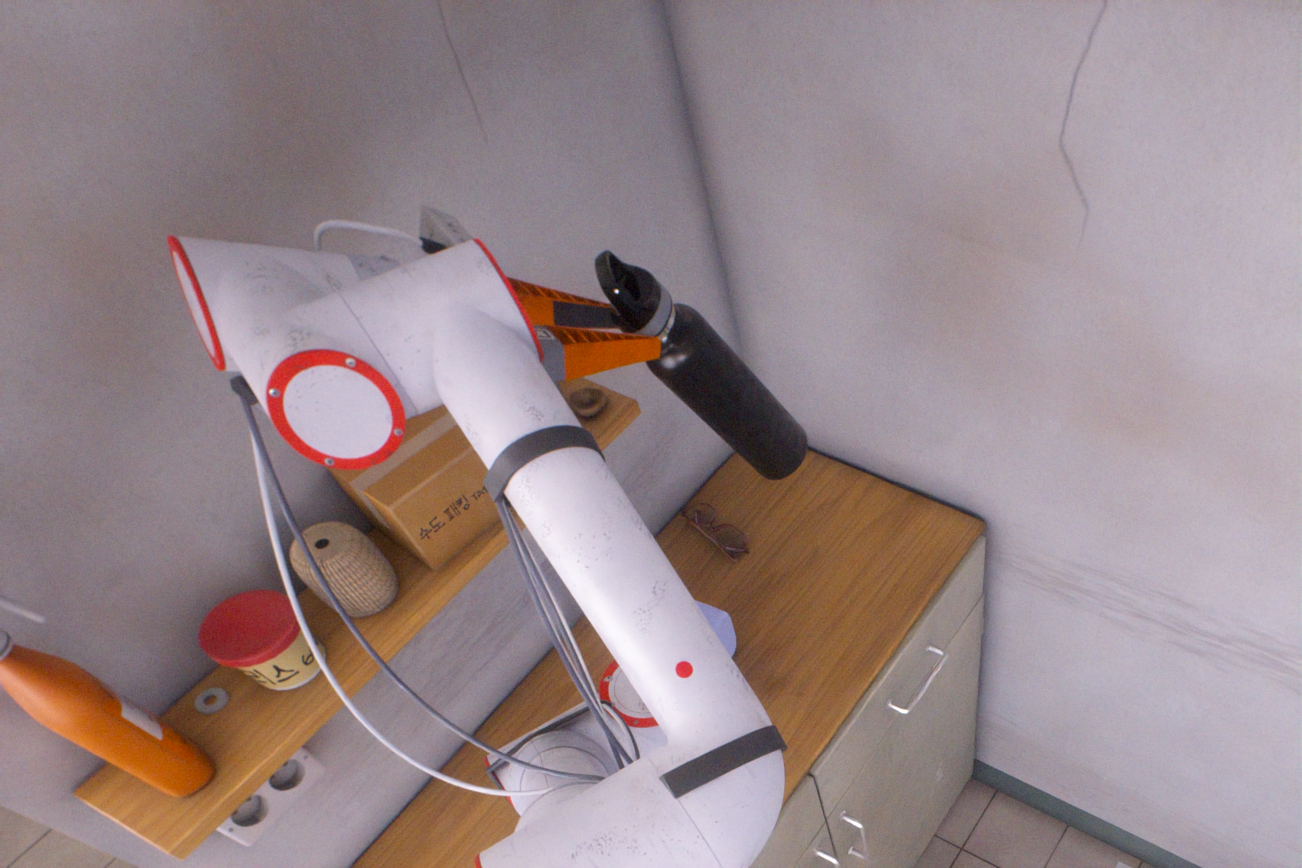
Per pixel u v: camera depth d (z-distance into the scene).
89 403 0.691
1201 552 1.216
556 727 0.933
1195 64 0.777
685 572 1.320
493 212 0.903
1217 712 1.480
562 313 0.772
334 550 0.826
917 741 1.541
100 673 0.779
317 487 0.870
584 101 0.938
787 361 1.312
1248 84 0.770
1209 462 1.093
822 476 1.406
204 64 0.663
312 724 0.837
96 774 0.804
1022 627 1.557
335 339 0.563
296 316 0.560
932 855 2.057
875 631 1.273
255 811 0.942
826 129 0.991
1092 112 0.846
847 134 0.983
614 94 0.965
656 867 0.598
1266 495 1.091
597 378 1.117
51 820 0.798
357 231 0.802
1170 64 0.786
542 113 0.904
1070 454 1.191
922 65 0.888
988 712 1.854
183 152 0.675
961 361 1.155
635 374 1.171
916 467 1.360
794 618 1.283
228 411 0.775
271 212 0.739
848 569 1.323
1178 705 1.517
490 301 0.593
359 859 1.118
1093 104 0.840
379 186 0.801
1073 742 1.783
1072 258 0.969
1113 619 1.420
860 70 0.922
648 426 1.236
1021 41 0.829
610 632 0.623
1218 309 0.936
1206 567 1.234
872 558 1.332
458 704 1.157
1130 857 2.056
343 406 0.575
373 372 0.571
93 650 0.767
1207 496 1.136
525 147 0.904
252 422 0.597
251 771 0.806
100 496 0.723
